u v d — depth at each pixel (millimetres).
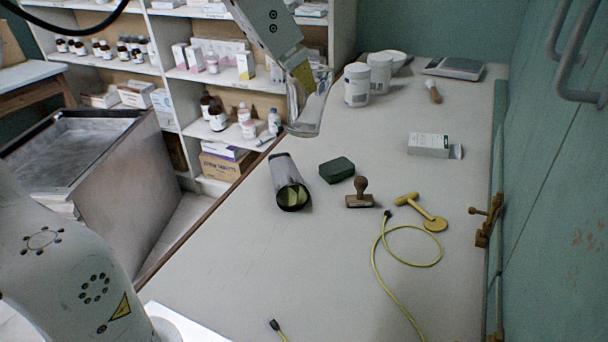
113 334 327
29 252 279
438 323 520
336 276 595
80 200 1352
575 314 255
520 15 1242
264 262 626
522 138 577
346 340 505
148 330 379
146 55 1985
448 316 528
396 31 1441
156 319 453
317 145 935
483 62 1267
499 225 571
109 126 1854
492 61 1355
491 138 908
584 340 234
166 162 1997
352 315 536
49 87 1935
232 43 1709
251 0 339
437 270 595
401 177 805
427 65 1317
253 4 341
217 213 738
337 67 1383
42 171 1581
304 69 397
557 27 356
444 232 663
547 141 428
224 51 1756
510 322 408
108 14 2051
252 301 564
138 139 1720
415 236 658
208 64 1659
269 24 356
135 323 352
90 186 1403
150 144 1827
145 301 575
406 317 529
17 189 348
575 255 276
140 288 598
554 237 330
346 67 1071
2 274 279
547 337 294
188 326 524
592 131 300
